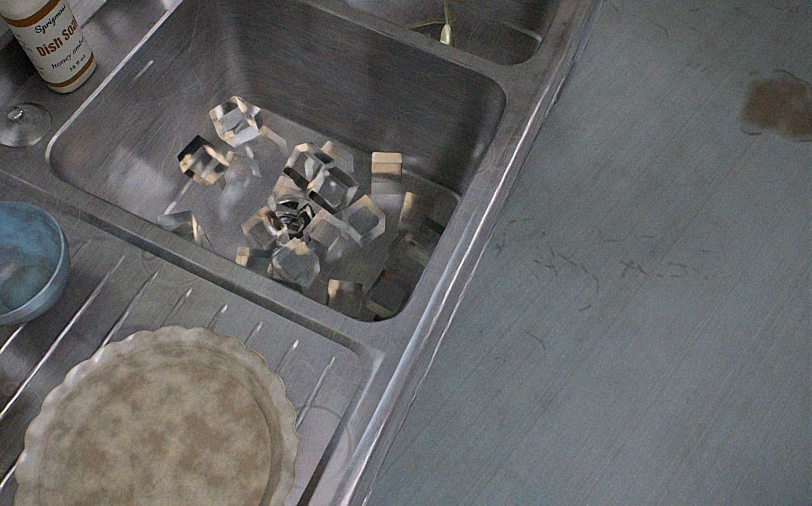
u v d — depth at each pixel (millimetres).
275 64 1057
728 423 1600
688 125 2018
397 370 681
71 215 746
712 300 1750
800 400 1638
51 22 735
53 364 668
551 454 1539
